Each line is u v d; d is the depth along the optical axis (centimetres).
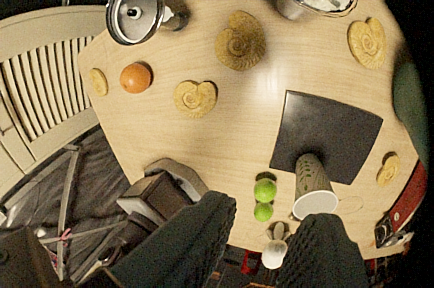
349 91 11.4
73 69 45.9
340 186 19.0
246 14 14.2
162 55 26.9
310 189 14.8
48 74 36.9
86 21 35.9
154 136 42.7
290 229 34.2
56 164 83.0
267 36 15.7
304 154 21.4
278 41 15.2
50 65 36.0
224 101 26.3
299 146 21.4
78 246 218.9
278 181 28.9
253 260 222.0
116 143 57.6
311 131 18.7
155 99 34.7
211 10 17.2
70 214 211.6
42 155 50.2
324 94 14.9
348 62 9.3
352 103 11.8
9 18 12.2
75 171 221.6
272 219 36.3
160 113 36.5
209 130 31.9
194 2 17.4
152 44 26.3
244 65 19.3
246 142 28.6
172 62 26.9
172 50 25.3
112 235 128.4
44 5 43.1
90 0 67.7
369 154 11.8
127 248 30.6
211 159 36.3
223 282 245.9
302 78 16.1
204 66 24.3
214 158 35.7
